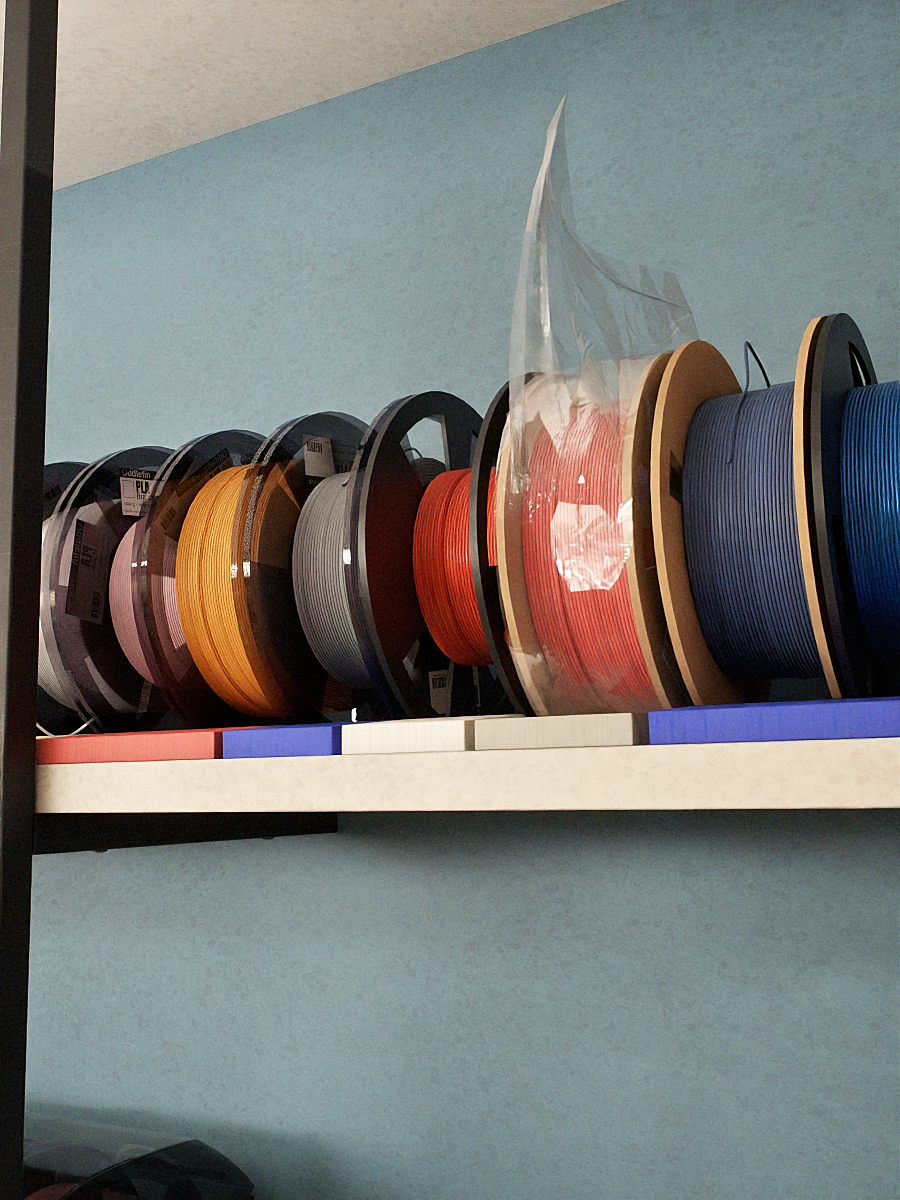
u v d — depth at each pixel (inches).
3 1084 25.00
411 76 38.15
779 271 31.77
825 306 31.08
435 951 34.20
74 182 44.76
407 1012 34.40
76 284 44.21
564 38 35.67
